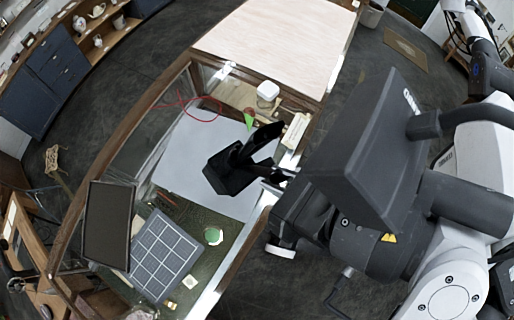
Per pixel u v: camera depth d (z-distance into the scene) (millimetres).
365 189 63
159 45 2002
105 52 1876
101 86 1815
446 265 70
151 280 447
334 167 68
